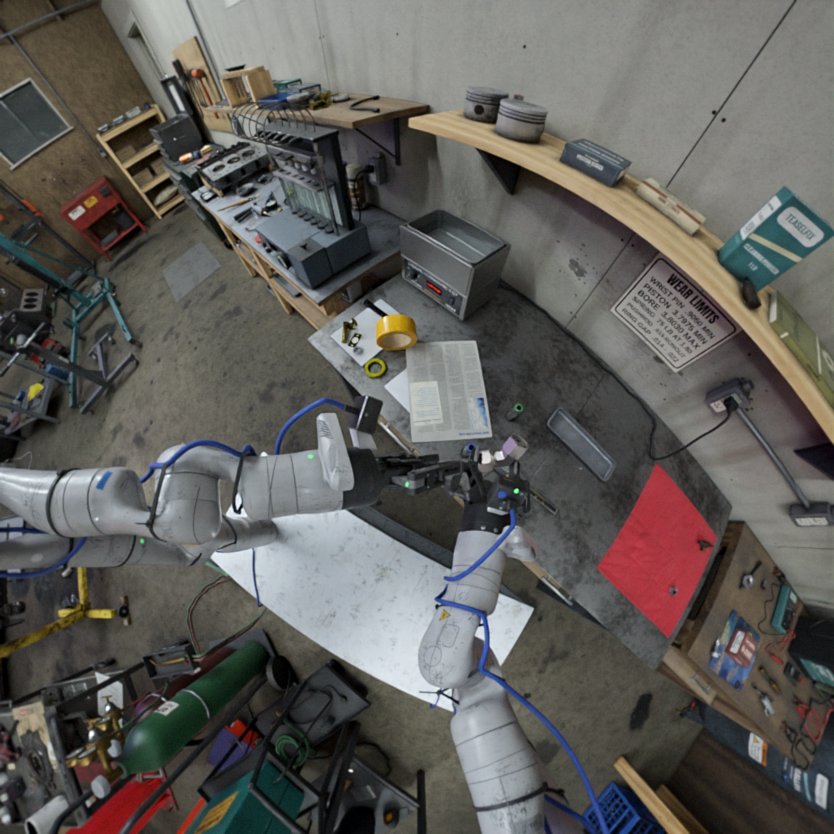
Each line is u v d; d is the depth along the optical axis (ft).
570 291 2.334
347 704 3.283
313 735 3.012
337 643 2.052
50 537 0.542
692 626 1.735
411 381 2.418
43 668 2.802
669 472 2.172
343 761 2.506
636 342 2.112
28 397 4.695
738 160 0.676
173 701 1.814
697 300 1.392
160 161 6.911
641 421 2.344
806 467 1.180
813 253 0.638
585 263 1.987
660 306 1.681
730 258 0.841
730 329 1.294
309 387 5.610
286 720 3.017
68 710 1.815
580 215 1.687
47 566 0.522
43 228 5.234
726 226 0.944
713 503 2.051
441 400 2.366
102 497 0.504
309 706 3.222
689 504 2.056
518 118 1.049
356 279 2.877
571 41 0.754
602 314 2.225
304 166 1.850
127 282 7.137
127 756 1.040
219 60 2.274
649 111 0.817
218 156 3.555
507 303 2.745
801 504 1.304
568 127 1.203
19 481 0.379
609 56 0.715
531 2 0.672
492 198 2.143
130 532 0.551
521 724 3.431
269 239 2.549
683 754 2.746
